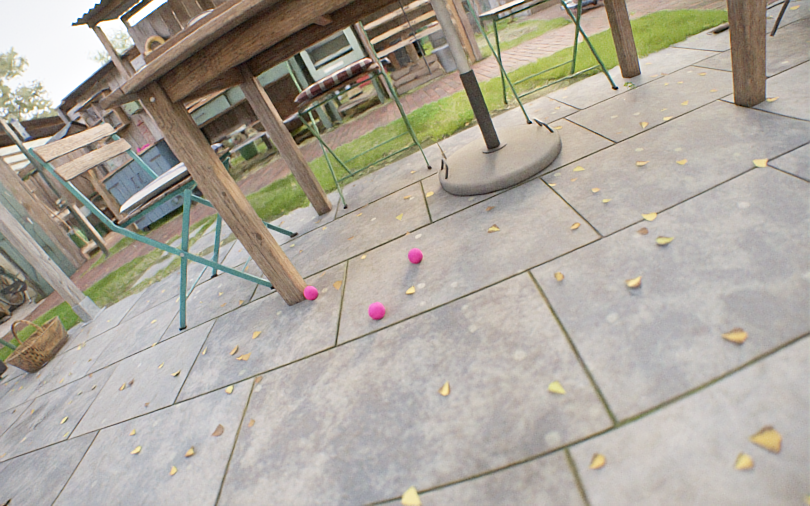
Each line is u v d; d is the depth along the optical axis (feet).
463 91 8.285
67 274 15.803
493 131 4.140
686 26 5.605
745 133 2.703
